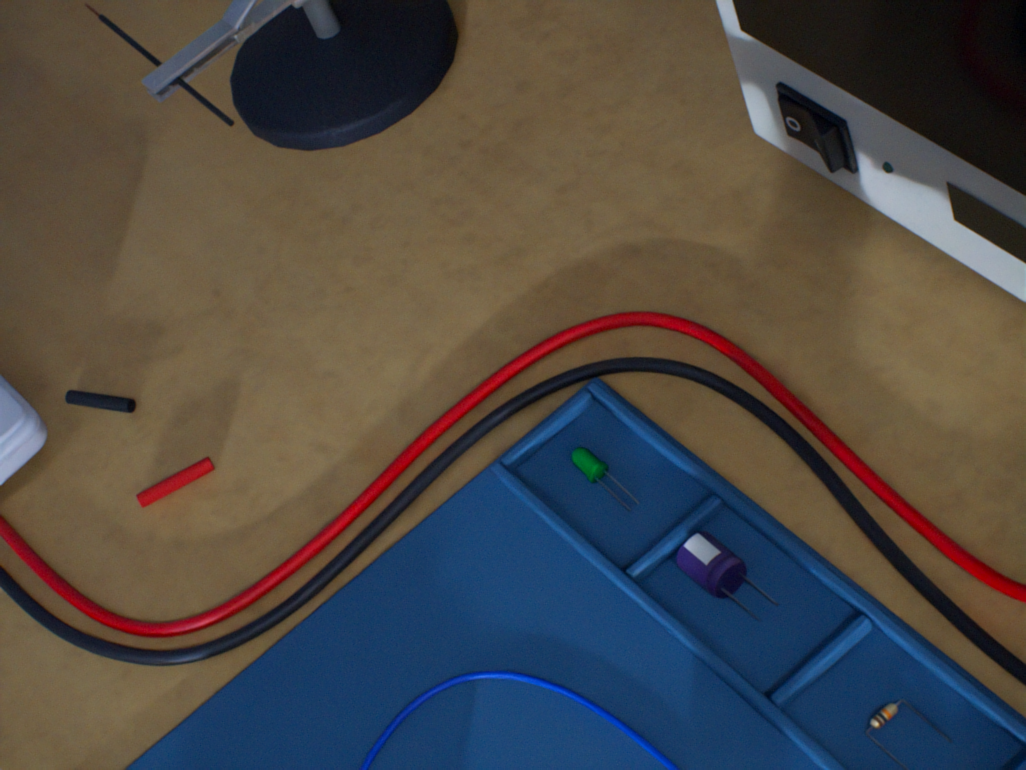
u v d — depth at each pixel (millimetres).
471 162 553
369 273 539
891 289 483
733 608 439
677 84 548
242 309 545
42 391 548
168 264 564
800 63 470
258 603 482
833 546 445
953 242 471
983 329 468
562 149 546
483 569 466
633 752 425
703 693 429
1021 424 449
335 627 468
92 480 523
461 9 594
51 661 490
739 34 489
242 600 480
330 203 560
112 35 637
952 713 409
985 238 456
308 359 526
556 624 450
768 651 430
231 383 529
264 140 584
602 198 530
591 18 575
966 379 461
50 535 515
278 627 476
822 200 507
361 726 449
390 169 561
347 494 494
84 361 550
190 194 580
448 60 578
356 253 545
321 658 464
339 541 486
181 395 532
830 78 463
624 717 431
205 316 547
